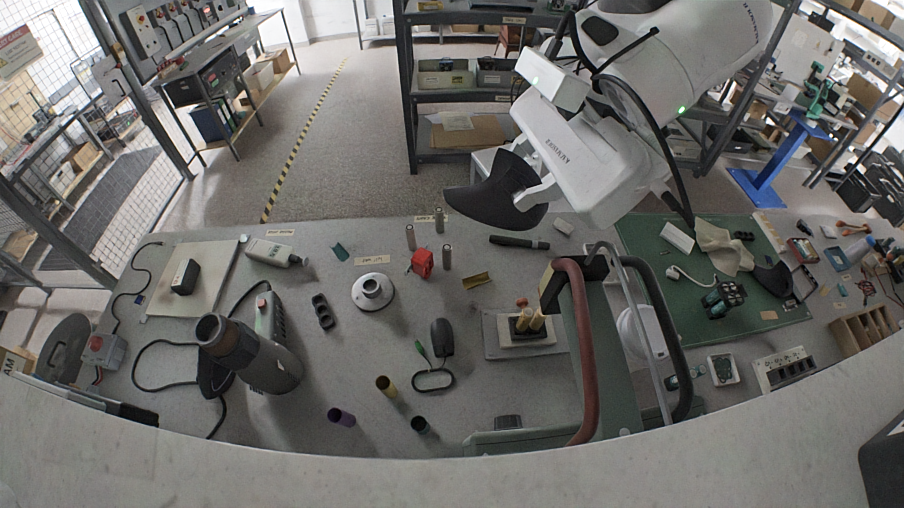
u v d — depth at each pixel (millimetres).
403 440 419
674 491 72
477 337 517
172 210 1996
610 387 244
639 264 256
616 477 77
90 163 2278
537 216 327
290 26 3840
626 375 249
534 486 78
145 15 1345
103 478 66
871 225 693
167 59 1695
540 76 223
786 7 1004
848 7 1305
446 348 489
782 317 503
